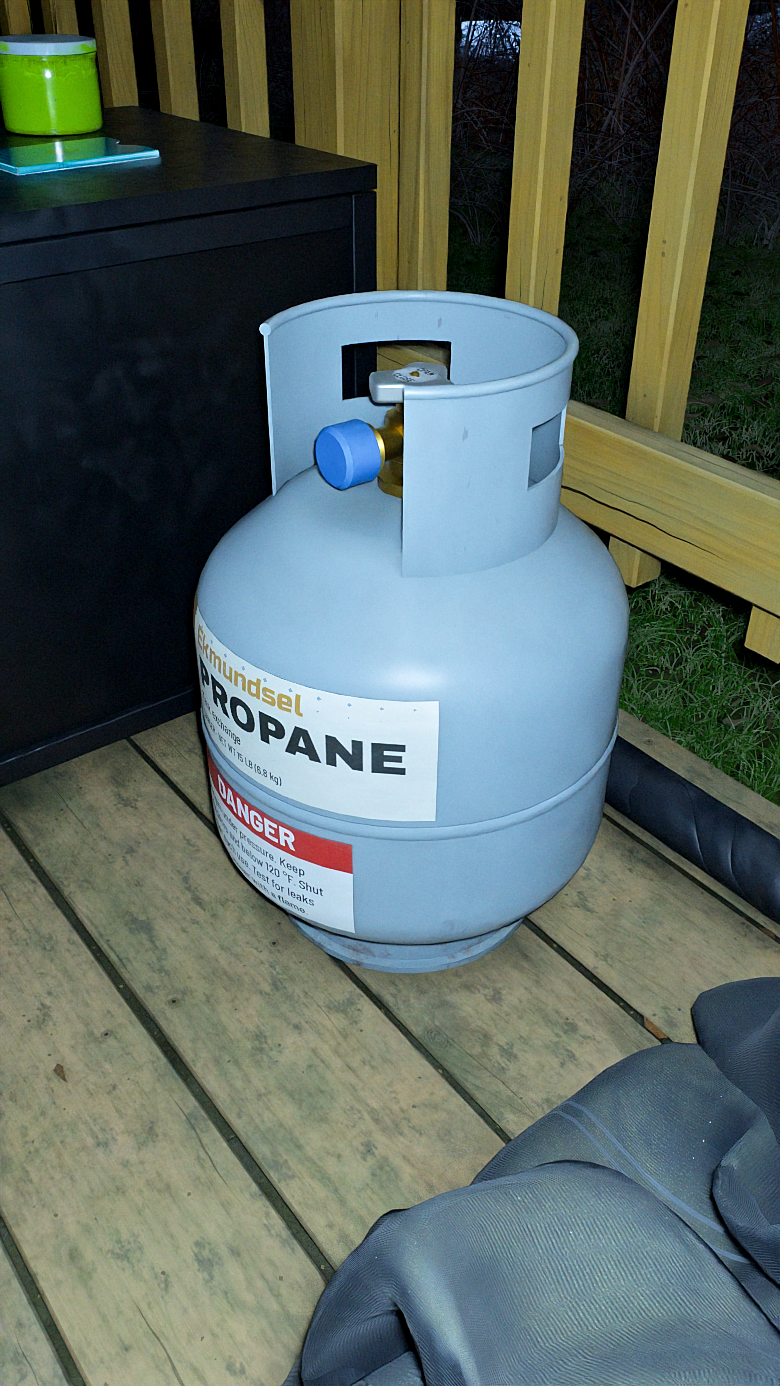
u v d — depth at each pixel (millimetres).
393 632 678
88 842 993
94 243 837
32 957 883
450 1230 459
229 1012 839
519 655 685
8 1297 665
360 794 714
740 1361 421
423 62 1028
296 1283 672
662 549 942
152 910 925
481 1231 472
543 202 976
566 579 722
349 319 780
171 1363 635
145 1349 641
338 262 983
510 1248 475
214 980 864
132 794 1047
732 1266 633
